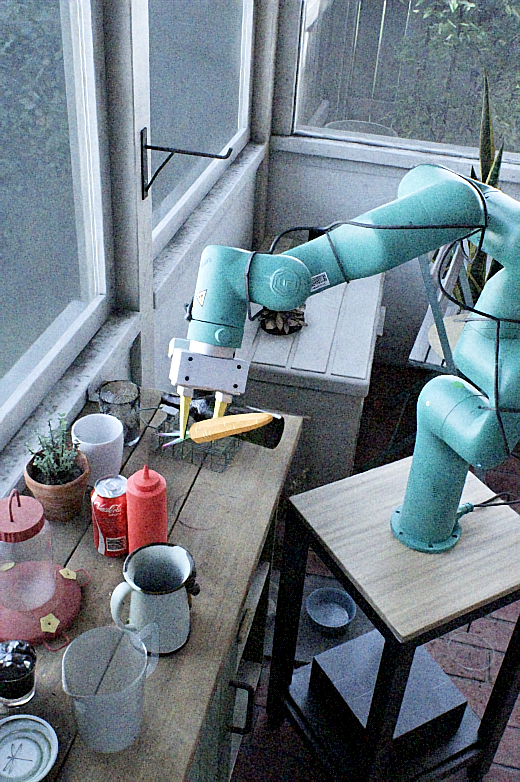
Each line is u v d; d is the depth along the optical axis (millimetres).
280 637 1741
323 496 1556
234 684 1284
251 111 2711
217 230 2442
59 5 1386
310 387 2225
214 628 1150
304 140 2797
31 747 981
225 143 2617
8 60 1259
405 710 1690
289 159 2864
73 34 1455
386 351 3194
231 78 2546
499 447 1256
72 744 998
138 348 1851
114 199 1661
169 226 2068
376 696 1425
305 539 1527
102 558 1244
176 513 1332
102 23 1469
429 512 1418
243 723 1821
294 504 1533
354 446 2358
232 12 2424
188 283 2235
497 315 1239
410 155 2740
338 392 2218
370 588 1377
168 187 2133
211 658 1109
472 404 1282
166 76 1966
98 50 1473
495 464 1280
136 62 1519
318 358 2260
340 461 2361
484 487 1604
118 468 1366
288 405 2287
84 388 1550
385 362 3222
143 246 1742
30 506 1071
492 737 1733
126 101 1543
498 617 2226
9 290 1395
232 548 1276
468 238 1262
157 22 1844
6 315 1400
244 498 1370
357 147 2770
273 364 2226
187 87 2138
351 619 2126
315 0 3954
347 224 1158
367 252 1137
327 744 1729
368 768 1521
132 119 1560
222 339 1092
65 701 1044
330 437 2321
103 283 1717
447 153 2754
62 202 1534
